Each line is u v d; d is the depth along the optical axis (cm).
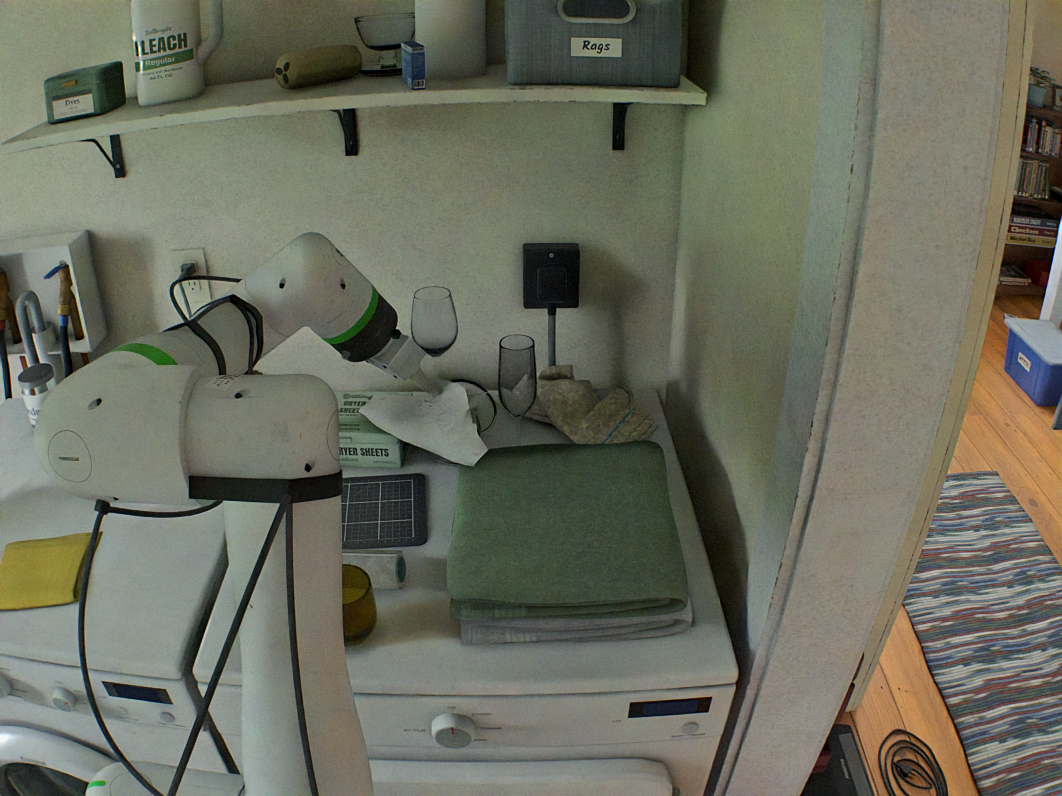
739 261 110.6
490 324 160.7
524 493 112.1
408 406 129.6
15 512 117.8
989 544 244.6
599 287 157.4
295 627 61.4
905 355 74.1
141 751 103.6
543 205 148.8
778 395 95.2
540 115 140.1
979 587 227.0
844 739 175.2
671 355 162.8
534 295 153.3
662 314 160.6
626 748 102.0
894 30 58.3
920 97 61.2
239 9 127.0
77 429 61.6
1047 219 402.6
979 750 172.5
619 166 145.3
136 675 94.2
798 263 86.4
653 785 101.0
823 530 84.8
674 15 107.1
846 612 91.8
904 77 60.4
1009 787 160.4
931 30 58.1
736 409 114.5
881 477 81.5
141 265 151.1
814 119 77.8
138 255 150.0
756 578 97.6
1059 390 318.8
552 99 111.1
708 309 130.2
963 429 308.7
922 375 75.3
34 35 124.4
